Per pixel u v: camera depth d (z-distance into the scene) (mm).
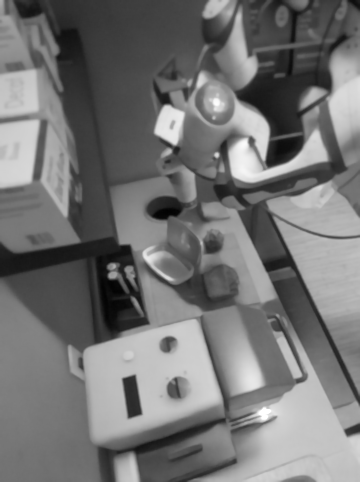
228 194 552
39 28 618
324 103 430
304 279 1061
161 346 462
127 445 462
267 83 1060
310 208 1249
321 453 750
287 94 1174
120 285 964
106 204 463
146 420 411
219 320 486
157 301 971
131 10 854
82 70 697
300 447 756
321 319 992
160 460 471
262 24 942
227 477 722
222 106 468
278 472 724
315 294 1029
